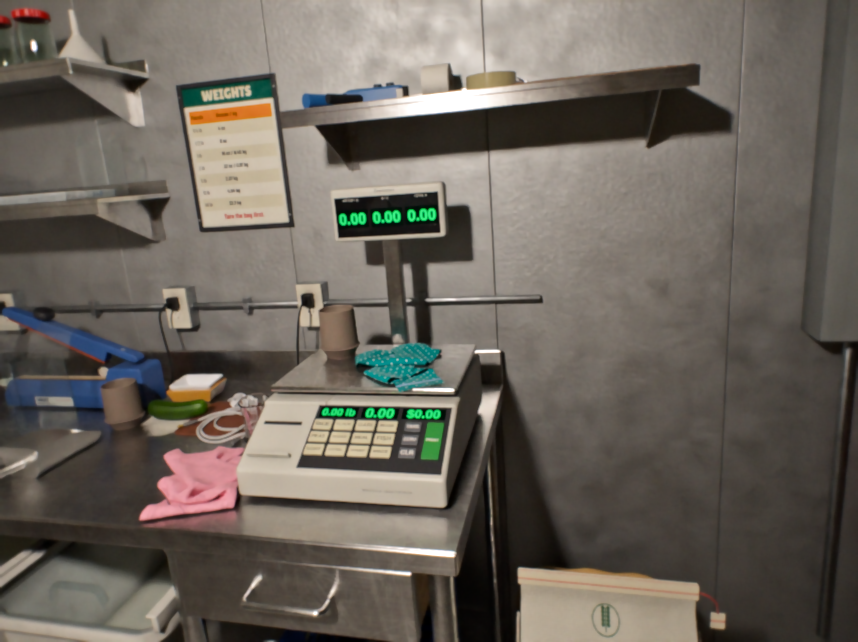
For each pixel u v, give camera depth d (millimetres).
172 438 1324
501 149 1389
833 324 1217
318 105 1290
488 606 1713
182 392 1520
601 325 1436
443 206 1261
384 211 1289
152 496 1078
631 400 1465
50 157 1684
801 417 1380
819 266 1228
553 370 1492
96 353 1523
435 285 1510
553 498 1580
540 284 1446
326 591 930
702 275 1354
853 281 1189
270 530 943
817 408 1367
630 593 1028
